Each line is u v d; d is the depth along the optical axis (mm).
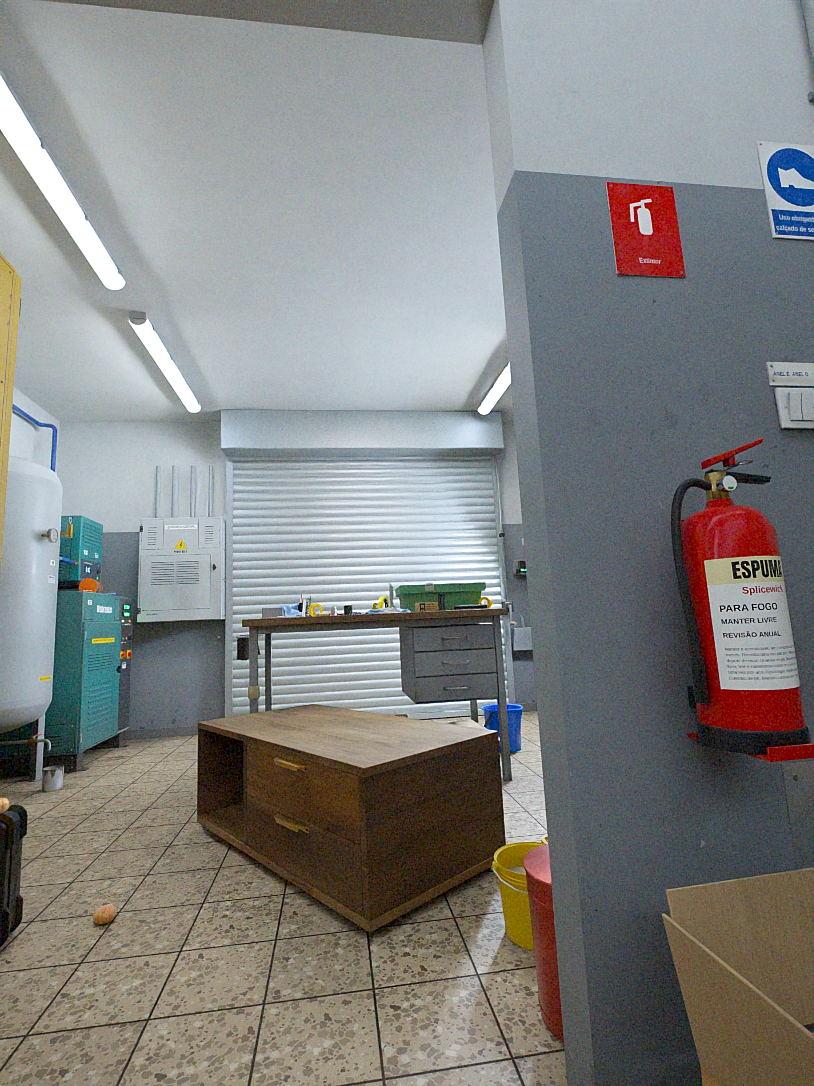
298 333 3424
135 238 2536
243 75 1811
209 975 1291
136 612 4462
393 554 4760
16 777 3256
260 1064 1018
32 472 3062
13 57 1717
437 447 4722
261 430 4538
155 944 1431
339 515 4755
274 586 4594
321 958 1339
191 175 2200
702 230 1096
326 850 1551
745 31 1201
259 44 1717
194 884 1766
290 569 4627
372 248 2681
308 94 1887
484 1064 994
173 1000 1208
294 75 1820
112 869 1907
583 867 864
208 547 4402
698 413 1026
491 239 2656
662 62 1154
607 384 1010
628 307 1043
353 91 1884
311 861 1604
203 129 2000
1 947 1446
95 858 2008
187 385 3999
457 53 1773
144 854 2026
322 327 3369
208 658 4479
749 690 783
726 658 804
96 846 2124
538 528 988
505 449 5129
